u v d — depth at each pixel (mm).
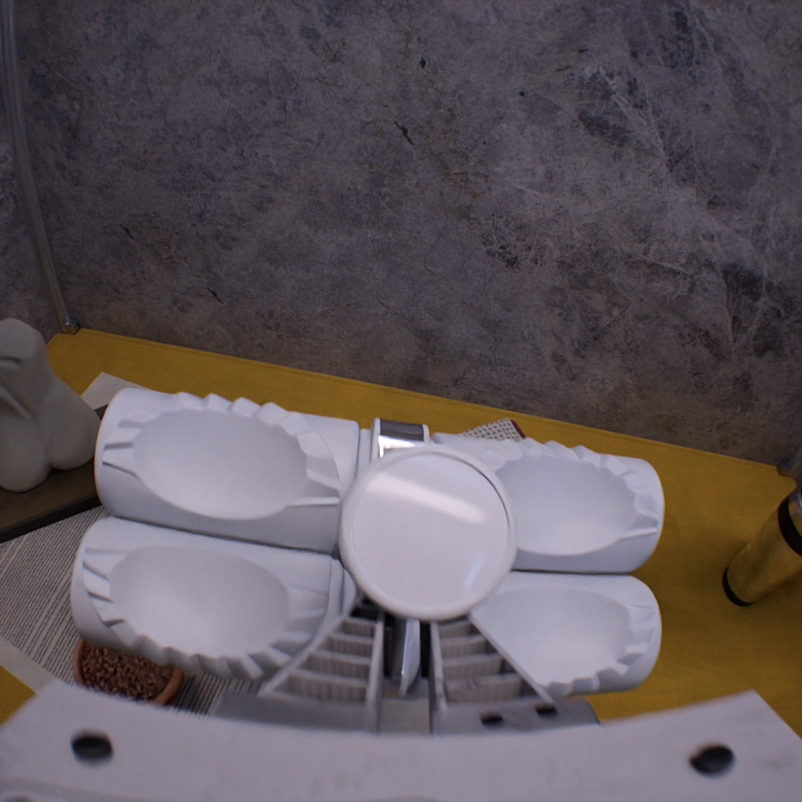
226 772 54
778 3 287
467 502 132
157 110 495
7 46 406
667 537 606
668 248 516
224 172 546
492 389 708
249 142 516
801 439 658
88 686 345
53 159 547
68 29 414
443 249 577
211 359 740
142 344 749
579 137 456
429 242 574
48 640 433
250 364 741
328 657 107
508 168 496
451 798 52
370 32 415
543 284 584
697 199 468
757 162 417
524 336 639
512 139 473
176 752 57
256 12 408
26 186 559
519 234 546
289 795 52
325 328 685
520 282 588
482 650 116
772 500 659
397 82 450
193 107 490
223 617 182
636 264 540
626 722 64
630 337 608
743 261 500
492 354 668
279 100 478
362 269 613
